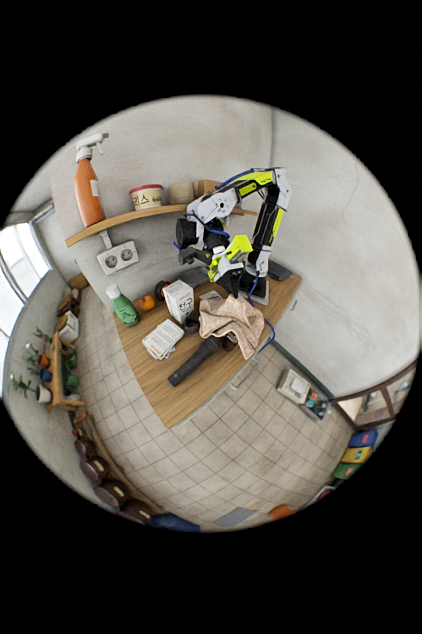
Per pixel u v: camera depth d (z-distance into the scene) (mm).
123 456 402
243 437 625
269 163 278
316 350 747
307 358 859
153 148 99
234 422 724
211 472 407
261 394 871
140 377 253
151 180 186
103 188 123
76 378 759
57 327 909
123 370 969
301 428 569
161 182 207
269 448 513
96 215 123
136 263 351
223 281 256
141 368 269
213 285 502
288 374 888
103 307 1523
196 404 222
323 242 398
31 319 435
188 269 542
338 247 333
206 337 320
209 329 289
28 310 398
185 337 337
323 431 448
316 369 795
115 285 258
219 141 134
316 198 267
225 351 311
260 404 810
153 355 288
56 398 330
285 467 316
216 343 283
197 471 414
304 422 602
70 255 1337
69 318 1058
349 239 249
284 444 505
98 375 880
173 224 343
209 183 212
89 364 933
